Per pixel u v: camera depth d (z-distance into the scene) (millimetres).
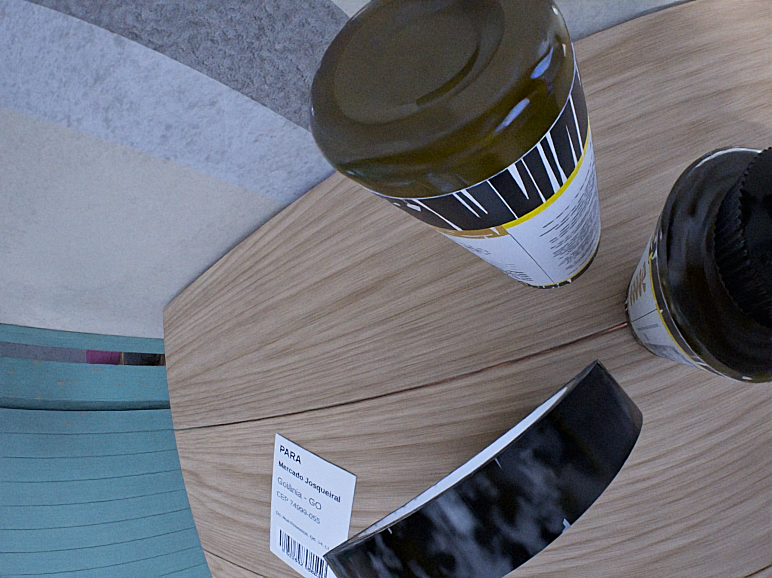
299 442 221
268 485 235
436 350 175
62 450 850
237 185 232
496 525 52
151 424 1243
